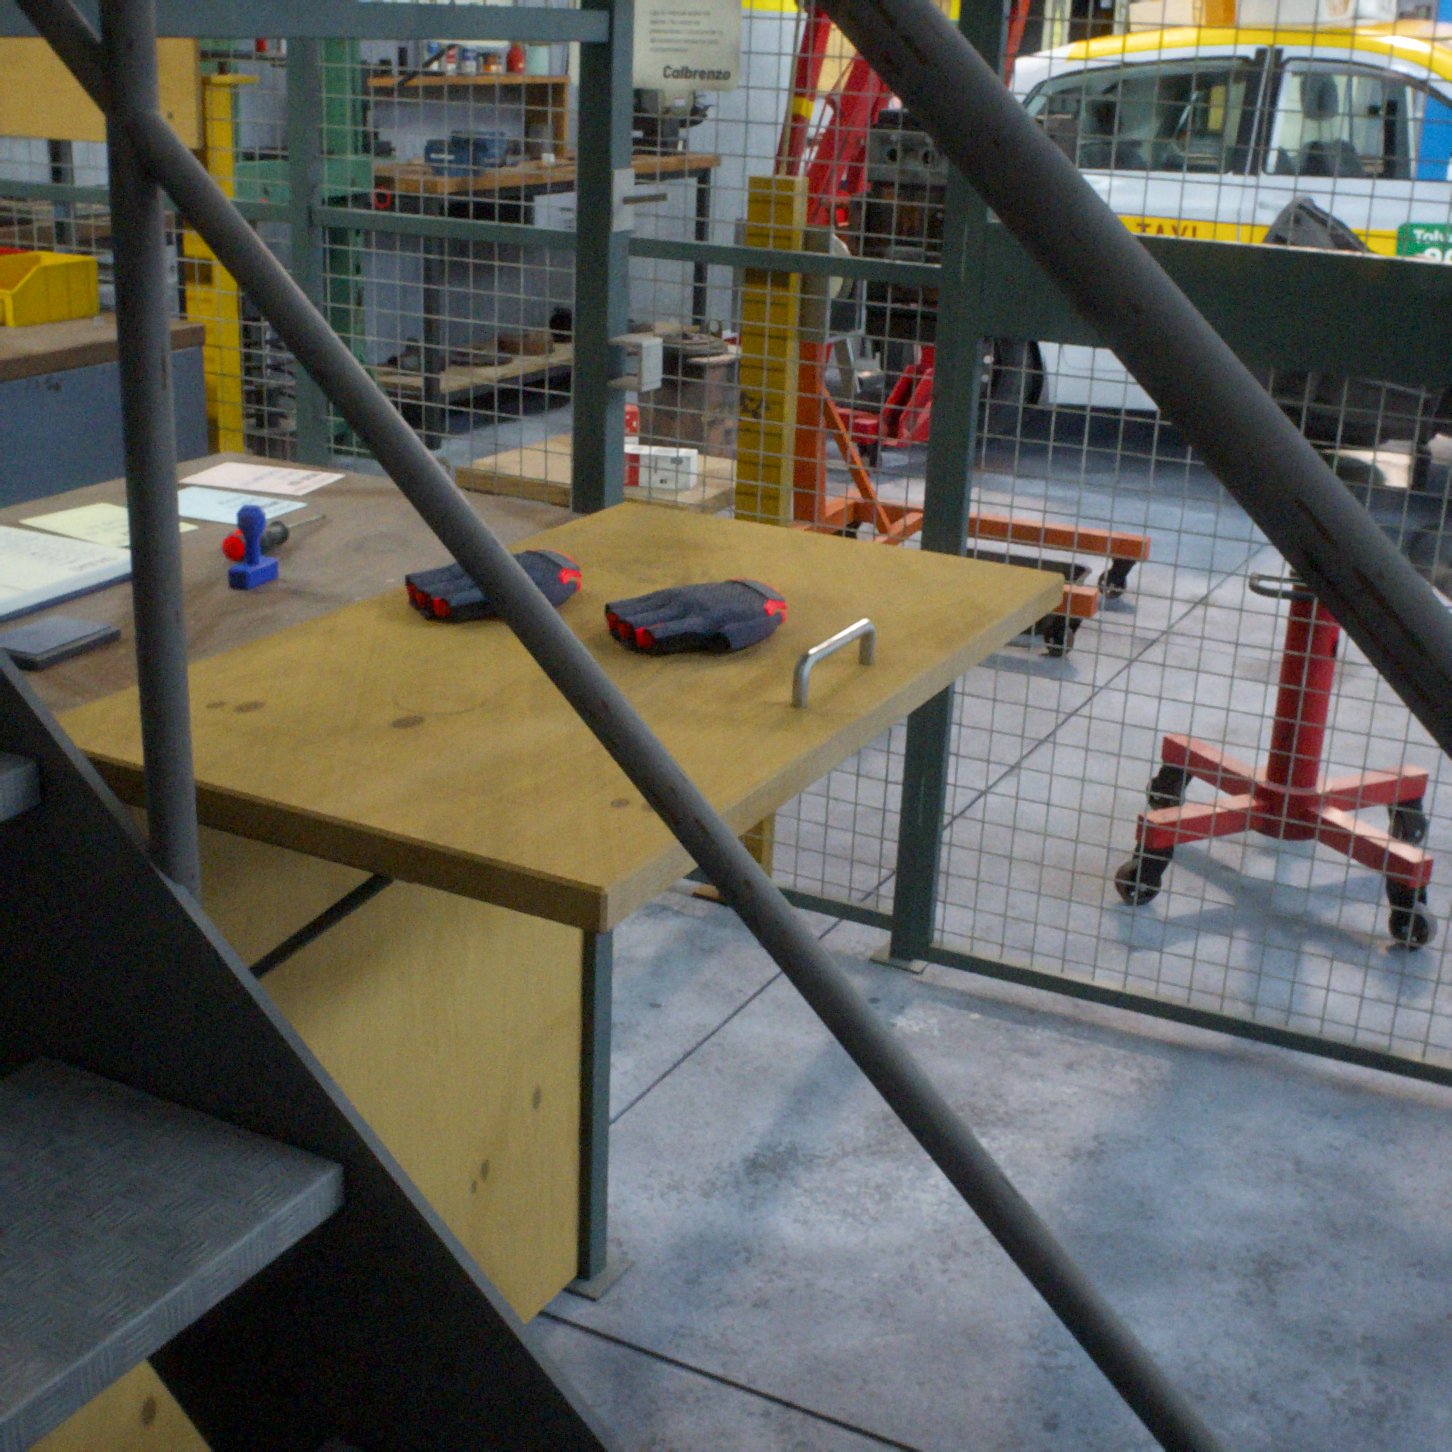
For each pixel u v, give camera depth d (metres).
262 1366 1.228
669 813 0.962
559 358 7.380
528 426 7.193
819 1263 2.423
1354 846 3.382
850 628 1.478
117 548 1.787
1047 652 4.837
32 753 1.163
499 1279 2.190
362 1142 1.125
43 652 1.521
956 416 2.856
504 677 1.456
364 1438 1.202
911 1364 2.244
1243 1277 2.425
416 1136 1.975
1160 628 5.072
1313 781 3.502
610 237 1.942
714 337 6.257
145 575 1.081
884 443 6.537
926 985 3.138
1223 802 3.487
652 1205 2.528
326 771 1.265
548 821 1.202
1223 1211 2.561
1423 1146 2.729
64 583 1.687
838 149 6.499
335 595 1.734
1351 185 6.005
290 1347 1.209
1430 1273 2.444
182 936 1.146
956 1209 2.545
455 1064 2.016
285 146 6.170
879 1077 0.949
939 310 2.860
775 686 1.461
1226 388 0.774
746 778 1.283
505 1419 1.137
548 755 1.308
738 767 1.301
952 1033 2.992
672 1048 2.916
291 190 3.340
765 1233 2.479
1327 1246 2.493
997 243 2.754
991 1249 2.464
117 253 1.025
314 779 1.252
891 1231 2.493
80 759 1.153
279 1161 1.131
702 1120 2.728
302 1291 1.188
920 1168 2.634
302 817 1.206
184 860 1.144
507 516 2.026
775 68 9.504
